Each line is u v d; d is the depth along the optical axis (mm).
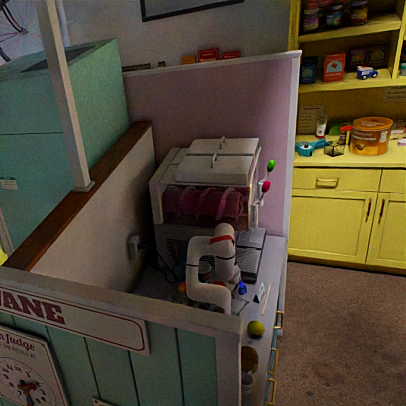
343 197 2615
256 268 1949
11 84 1791
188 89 2069
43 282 803
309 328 2552
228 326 601
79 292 750
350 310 2590
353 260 2789
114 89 2125
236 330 591
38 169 1974
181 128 2197
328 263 2957
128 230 2085
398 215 2506
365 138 2456
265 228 2191
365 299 2633
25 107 1816
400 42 2203
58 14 3589
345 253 2800
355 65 2574
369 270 2825
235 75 1917
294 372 2329
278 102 1879
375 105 2680
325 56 2464
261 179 2107
